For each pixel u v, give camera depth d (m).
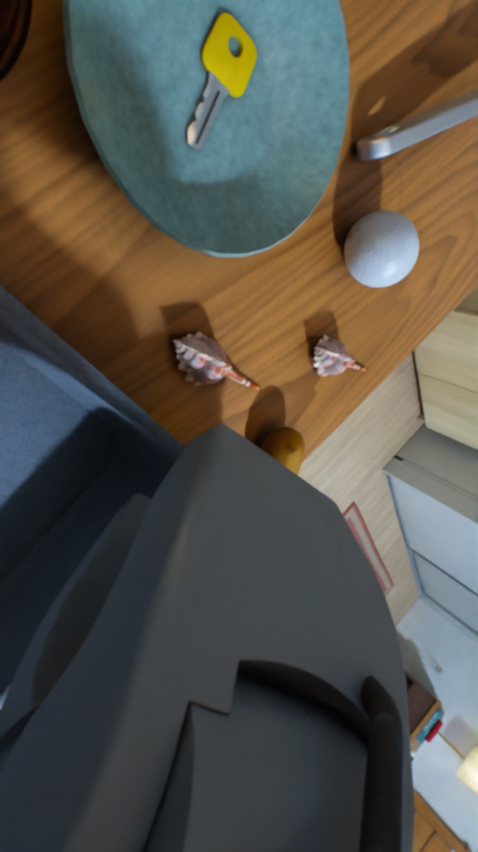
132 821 0.062
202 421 0.242
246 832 0.064
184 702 0.072
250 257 0.219
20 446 0.181
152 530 0.101
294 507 0.126
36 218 0.157
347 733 0.099
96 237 0.171
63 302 0.173
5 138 0.142
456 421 1.970
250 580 0.094
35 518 0.198
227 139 0.182
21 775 0.079
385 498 2.391
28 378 0.173
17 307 0.125
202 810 0.062
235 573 0.092
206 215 0.180
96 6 0.128
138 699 0.068
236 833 0.063
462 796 2.628
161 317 0.202
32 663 0.110
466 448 2.115
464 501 1.939
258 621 0.090
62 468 0.197
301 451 0.262
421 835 2.550
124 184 0.144
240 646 0.084
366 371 0.319
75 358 0.141
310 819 0.073
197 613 0.081
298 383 0.279
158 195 0.162
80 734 0.071
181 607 0.080
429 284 0.326
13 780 0.080
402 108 0.242
